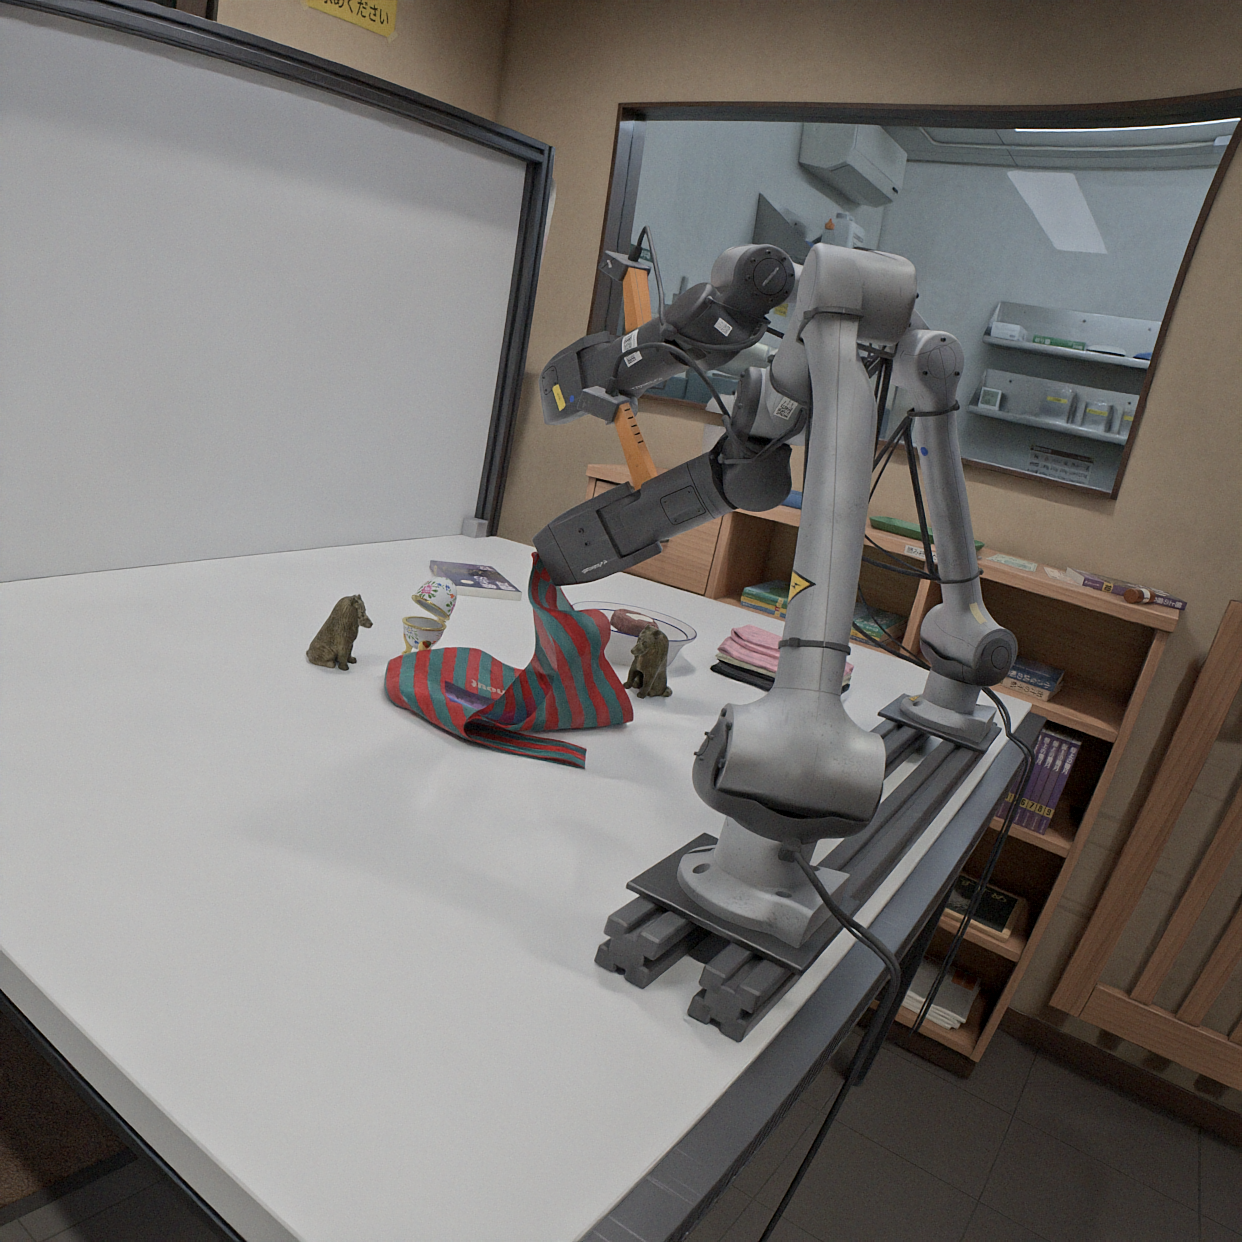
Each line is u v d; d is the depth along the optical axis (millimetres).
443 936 671
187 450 1547
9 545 1405
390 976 624
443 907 706
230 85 1363
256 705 1050
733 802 617
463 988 616
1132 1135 1433
